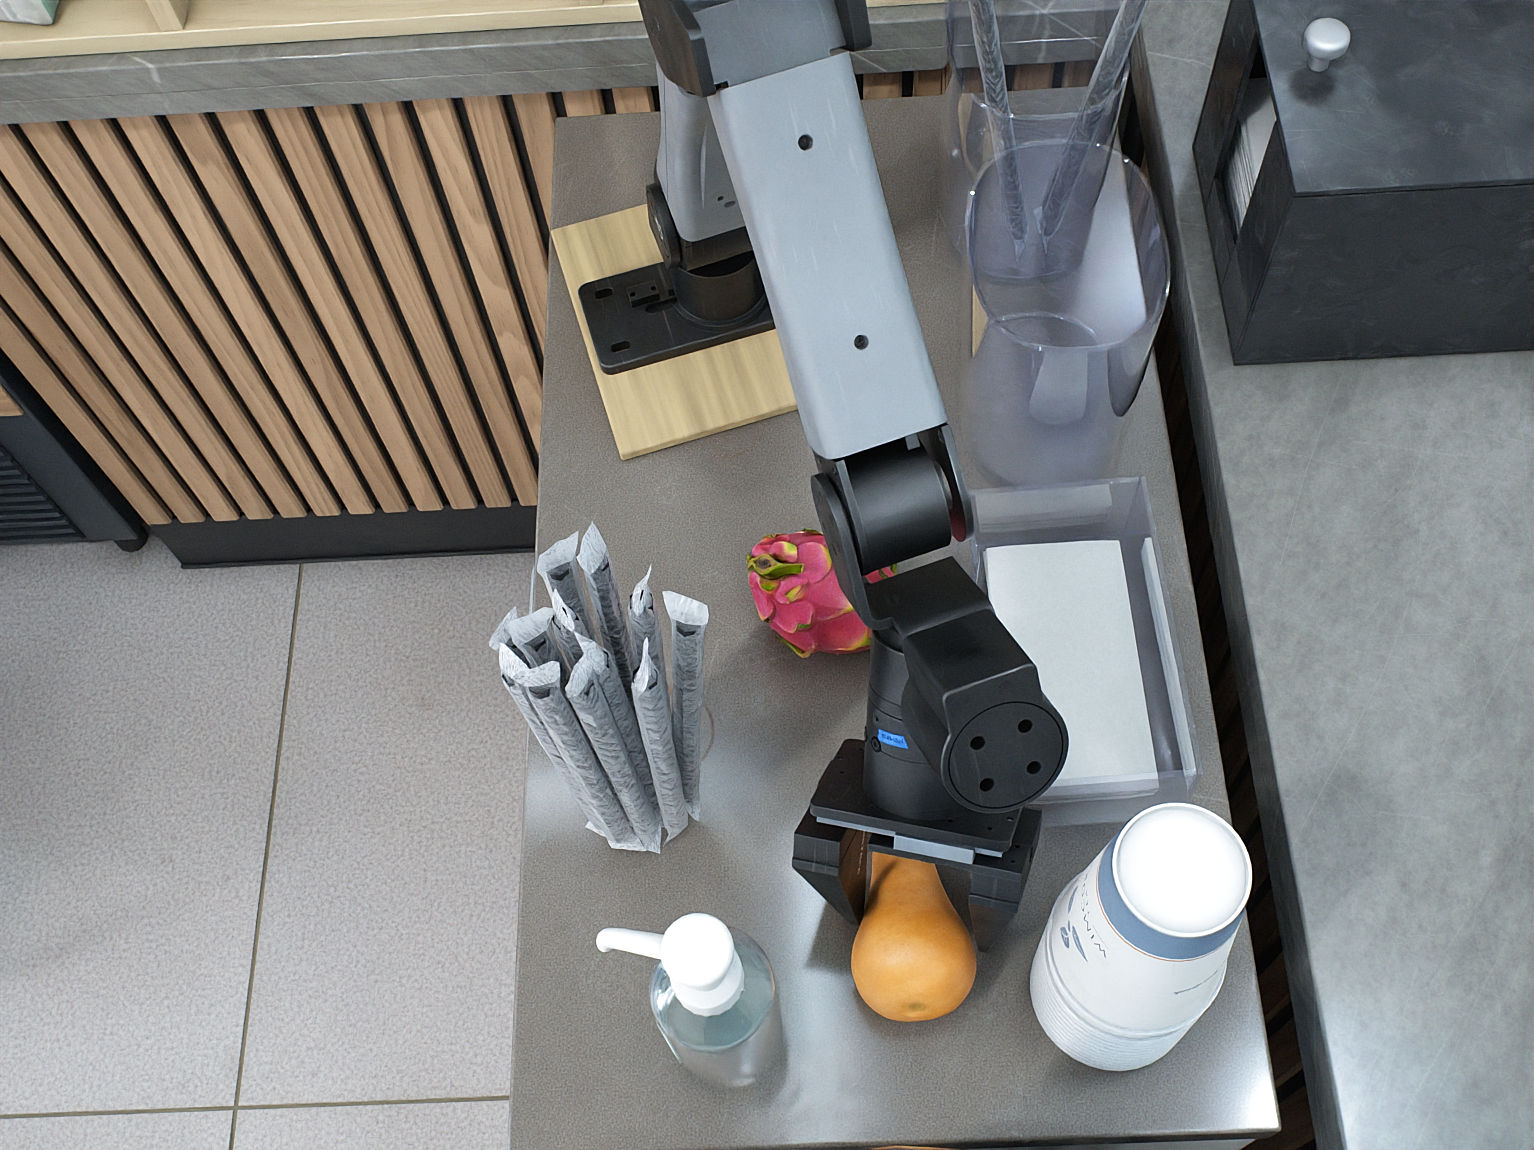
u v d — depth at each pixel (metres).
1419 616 0.983
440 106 1.352
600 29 1.244
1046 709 0.704
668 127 0.858
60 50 1.255
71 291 1.562
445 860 1.891
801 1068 0.889
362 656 2.019
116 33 1.244
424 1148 1.744
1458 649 0.971
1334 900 0.906
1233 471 1.036
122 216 1.487
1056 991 0.822
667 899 0.937
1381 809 0.929
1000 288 1.124
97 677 2.025
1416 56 0.955
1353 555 1.004
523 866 0.951
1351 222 0.939
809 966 0.915
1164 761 0.959
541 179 1.436
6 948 1.871
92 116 1.299
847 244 0.710
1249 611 0.991
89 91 1.274
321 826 1.919
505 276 1.561
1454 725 0.950
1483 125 0.928
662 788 0.854
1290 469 1.034
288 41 1.253
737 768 0.972
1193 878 0.696
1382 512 1.017
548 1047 0.902
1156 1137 0.870
